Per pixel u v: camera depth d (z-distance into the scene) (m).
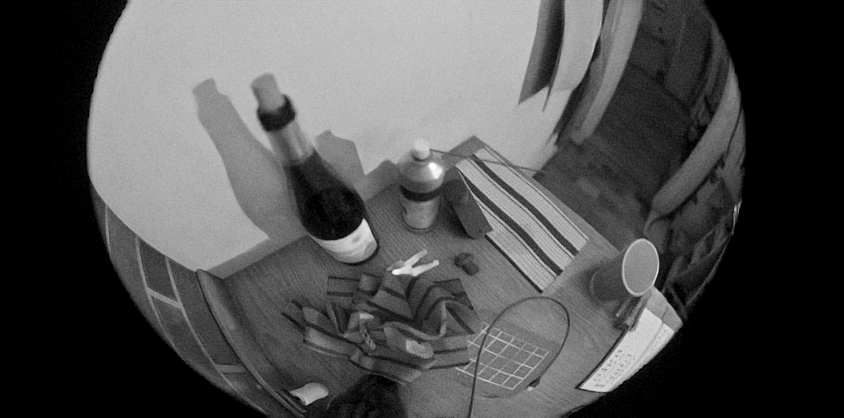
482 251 0.368
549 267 0.332
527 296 0.305
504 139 0.700
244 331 0.221
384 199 0.439
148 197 0.143
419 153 0.261
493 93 0.488
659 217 1.097
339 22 0.209
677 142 1.755
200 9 0.107
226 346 0.150
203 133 0.177
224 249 0.273
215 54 0.146
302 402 0.107
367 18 0.225
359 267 0.351
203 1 0.104
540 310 0.283
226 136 0.200
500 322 0.276
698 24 1.098
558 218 0.395
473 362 0.229
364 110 0.307
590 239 0.360
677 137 1.817
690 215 0.876
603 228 1.225
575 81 0.619
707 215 0.673
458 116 0.457
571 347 0.215
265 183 0.270
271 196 0.289
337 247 0.271
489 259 0.358
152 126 0.125
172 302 0.120
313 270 0.341
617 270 0.228
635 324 0.182
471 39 0.342
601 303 0.264
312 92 0.243
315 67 0.226
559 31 0.513
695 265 0.451
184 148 0.167
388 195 0.445
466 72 0.387
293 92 0.228
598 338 0.210
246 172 0.241
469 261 0.338
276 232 0.335
